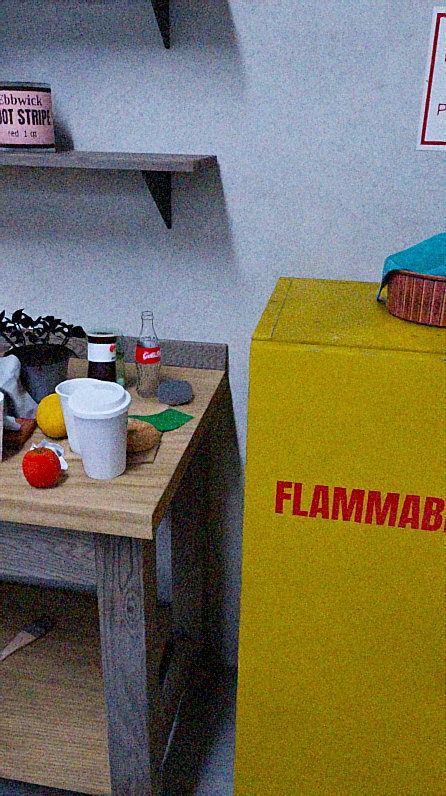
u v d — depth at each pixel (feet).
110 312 4.905
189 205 4.497
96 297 4.878
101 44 4.203
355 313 3.691
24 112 3.933
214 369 4.850
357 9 3.881
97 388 3.314
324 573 3.597
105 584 3.435
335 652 3.795
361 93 4.048
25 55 4.311
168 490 3.340
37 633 5.325
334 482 3.370
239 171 4.353
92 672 5.012
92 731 4.527
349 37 3.944
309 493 3.421
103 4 4.112
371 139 4.137
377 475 3.312
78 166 3.797
